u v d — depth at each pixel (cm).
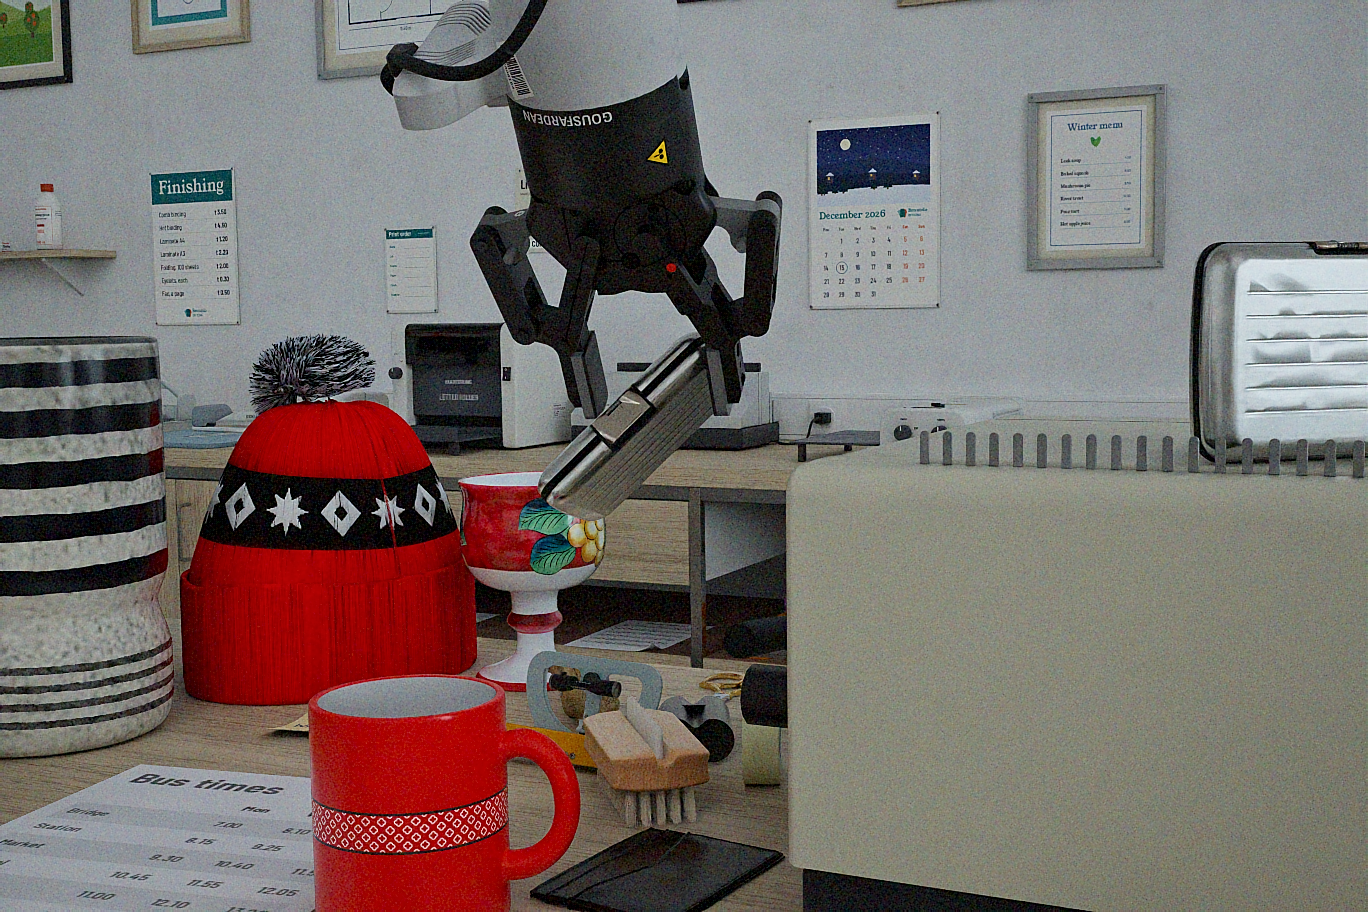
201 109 452.2
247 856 75.3
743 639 94.3
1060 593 54.0
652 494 321.8
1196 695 52.3
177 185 457.5
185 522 376.8
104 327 475.3
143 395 95.8
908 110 362.5
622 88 63.0
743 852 73.8
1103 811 54.0
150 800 84.3
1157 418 79.9
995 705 55.3
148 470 96.3
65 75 471.4
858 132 367.4
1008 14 350.8
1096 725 53.9
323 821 64.9
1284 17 326.4
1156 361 343.3
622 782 78.4
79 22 469.5
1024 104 351.0
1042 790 54.9
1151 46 338.3
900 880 57.4
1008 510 54.6
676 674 112.4
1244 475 52.7
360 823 63.7
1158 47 337.7
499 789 66.2
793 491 58.0
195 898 70.0
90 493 92.6
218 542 106.3
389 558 108.3
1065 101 346.2
